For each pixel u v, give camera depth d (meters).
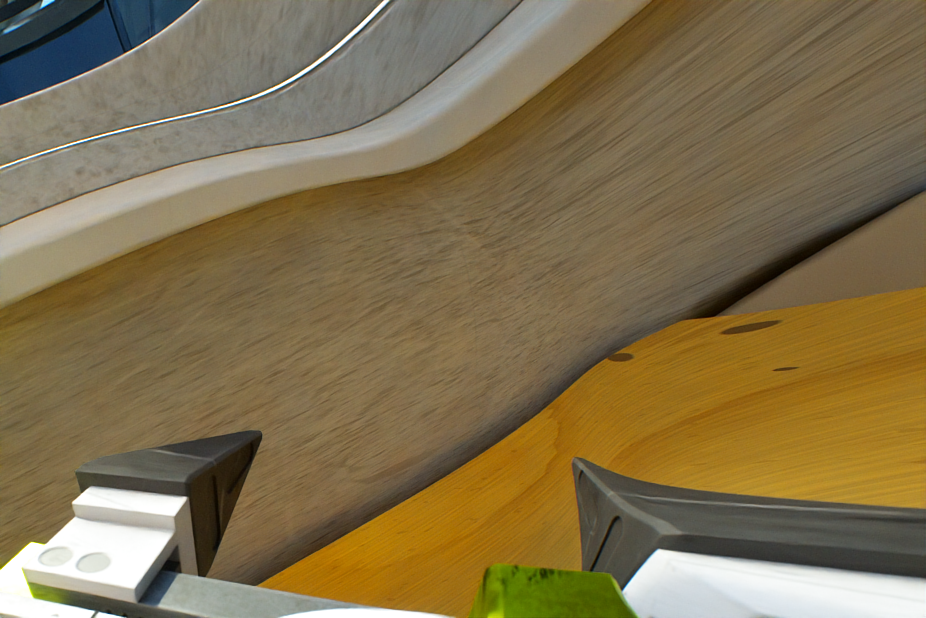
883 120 0.402
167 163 0.227
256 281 0.253
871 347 0.410
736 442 0.367
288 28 0.218
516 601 0.063
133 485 0.110
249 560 0.410
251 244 0.239
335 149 0.202
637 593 0.076
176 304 0.242
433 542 0.388
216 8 0.203
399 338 0.325
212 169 0.199
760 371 0.413
